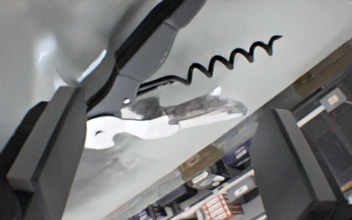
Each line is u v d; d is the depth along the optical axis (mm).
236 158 2242
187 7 77
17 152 57
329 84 1698
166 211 2877
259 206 2372
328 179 65
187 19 81
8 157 56
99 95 100
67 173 68
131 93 100
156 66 91
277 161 73
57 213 61
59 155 61
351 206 53
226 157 2300
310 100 1751
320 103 1719
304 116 1768
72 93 72
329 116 1677
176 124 119
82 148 84
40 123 61
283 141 71
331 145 1651
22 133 62
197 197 2785
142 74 92
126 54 87
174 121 119
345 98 1637
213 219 2195
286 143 69
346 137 1611
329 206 56
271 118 80
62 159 63
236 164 2330
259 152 86
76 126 74
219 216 2172
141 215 2666
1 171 52
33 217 50
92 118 102
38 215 53
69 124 67
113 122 107
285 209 65
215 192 2225
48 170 54
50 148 55
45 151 54
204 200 2259
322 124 1699
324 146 1673
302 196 58
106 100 98
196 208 2330
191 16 80
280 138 73
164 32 82
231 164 2285
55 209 59
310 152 67
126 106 104
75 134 74
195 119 123
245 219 2409
